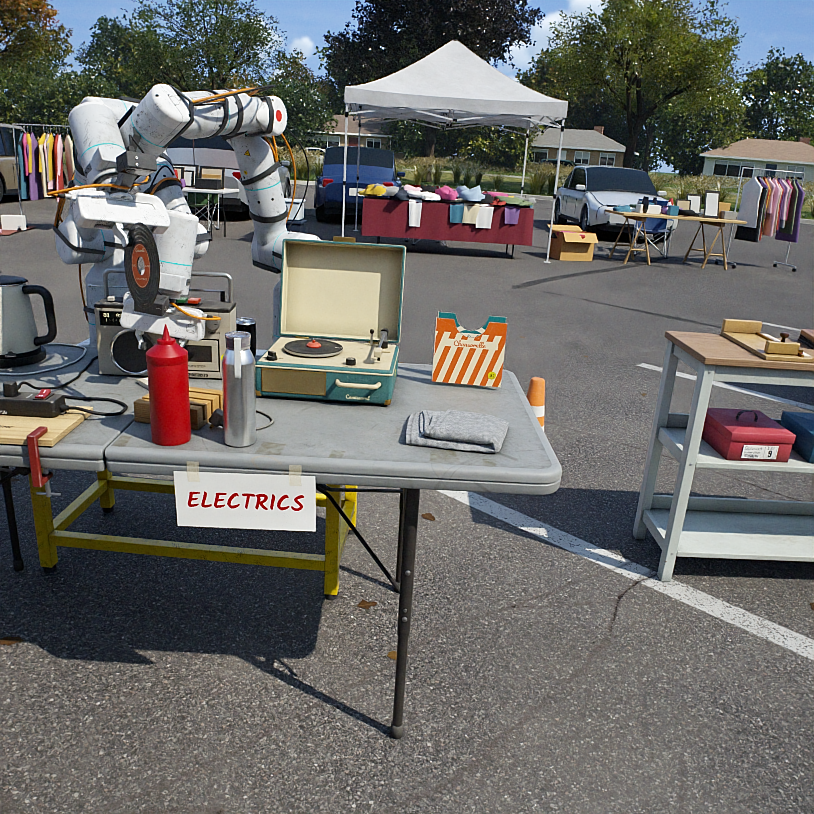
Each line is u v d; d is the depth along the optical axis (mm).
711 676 1978
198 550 2200
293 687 1848
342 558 2465
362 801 1525
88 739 1633
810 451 2329
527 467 1435
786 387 4884
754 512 2707
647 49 27727
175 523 2620
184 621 2078
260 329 5548
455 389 1899
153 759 1593
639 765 1660
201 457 1397
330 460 1410
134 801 1483
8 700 1727
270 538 2562
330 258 1960
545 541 2660
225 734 1680
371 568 2416
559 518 2842
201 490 1417
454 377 1909
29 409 1484
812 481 3341
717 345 2327
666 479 3268
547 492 1429
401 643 1611
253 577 2320
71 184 1946
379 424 1617
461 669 1955
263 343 5150
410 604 1580
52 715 1693
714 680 1962
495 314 6648
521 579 2404
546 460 1475
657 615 2246
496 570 2450
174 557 2402
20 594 2143
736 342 2369
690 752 1705
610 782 1609
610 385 4662
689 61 28100
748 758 1693
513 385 1965
